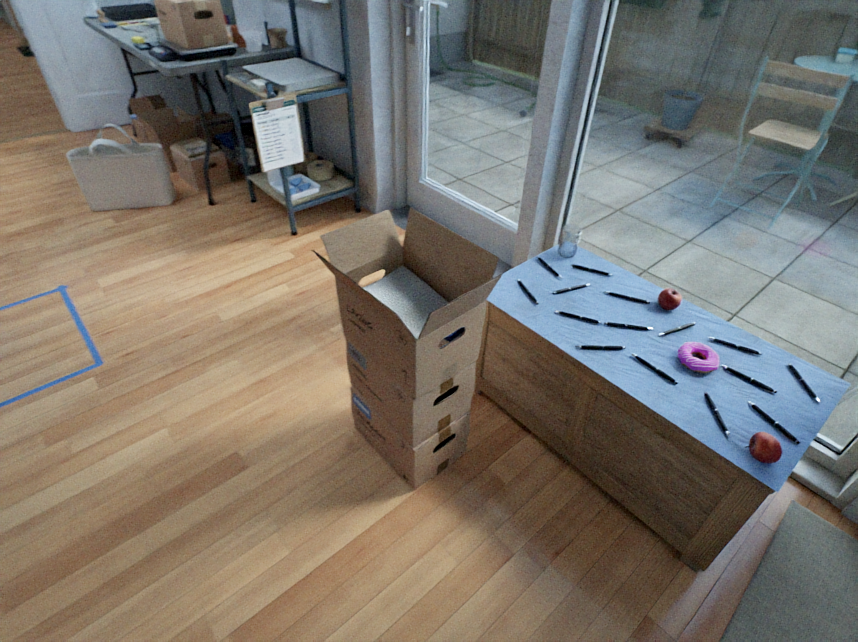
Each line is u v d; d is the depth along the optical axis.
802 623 1.289
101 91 3.669
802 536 1.468
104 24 2.992
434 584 1.343
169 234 2.665
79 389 1.829
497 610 1.298
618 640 1.253
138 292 2.276
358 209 2.903
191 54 2.461
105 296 2.248
